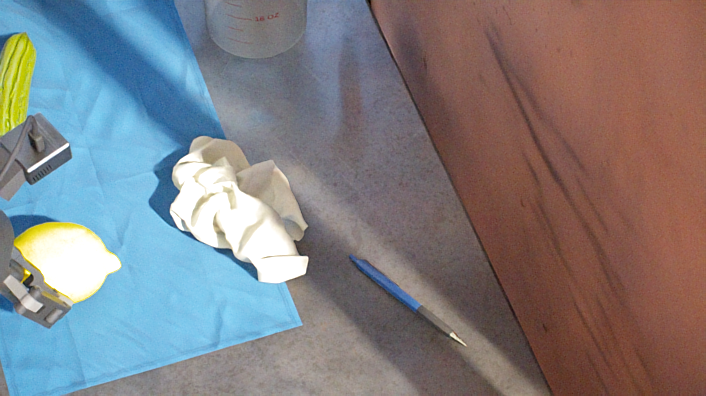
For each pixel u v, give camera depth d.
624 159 1.612
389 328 1.571
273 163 1.660
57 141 1.404
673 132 1.483
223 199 1.602
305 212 1.643
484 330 1.570
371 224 1.636
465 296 1.591
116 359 1.549
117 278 1.598
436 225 1.636
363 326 1.572
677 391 1.647
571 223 1.812
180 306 1.581
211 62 1.748
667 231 1.558
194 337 1.563
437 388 1.536
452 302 1.587
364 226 1.635
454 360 1.552
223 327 1.568
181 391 1.532
